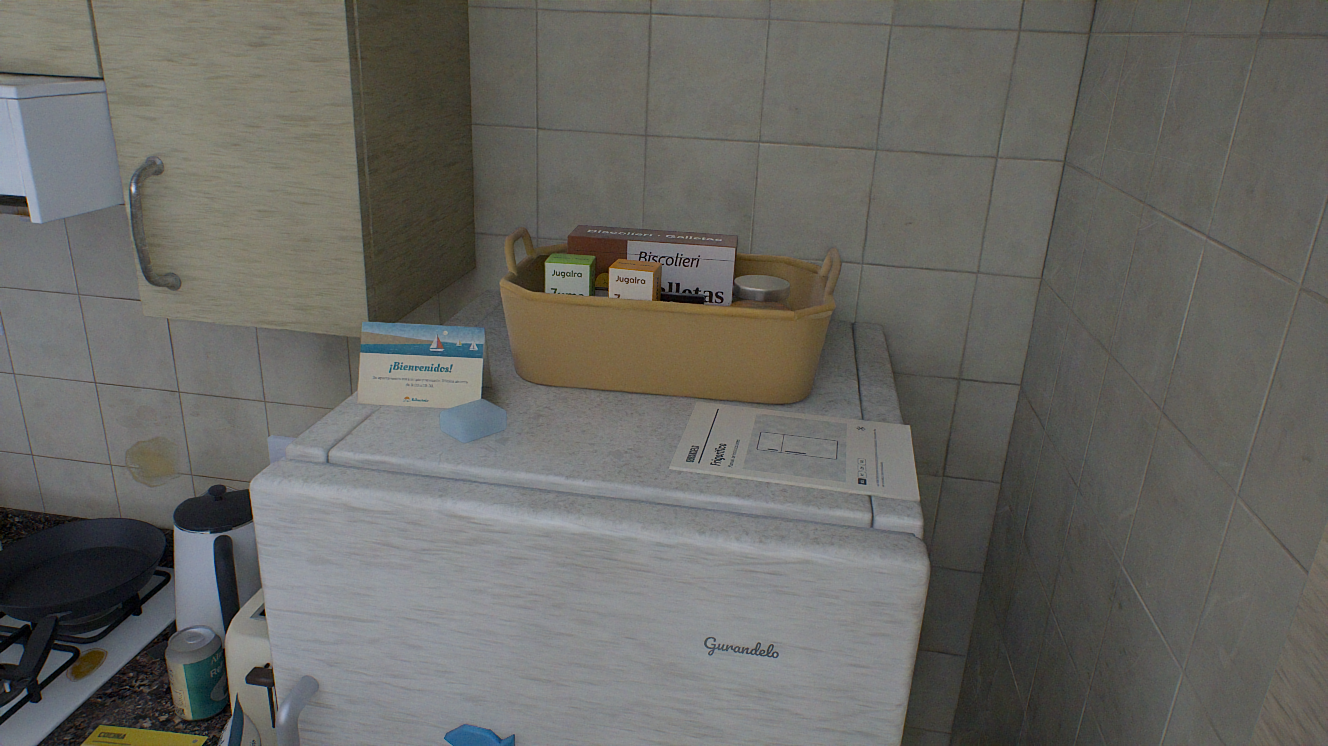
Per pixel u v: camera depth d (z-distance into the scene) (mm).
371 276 991
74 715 1203
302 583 767
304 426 1451
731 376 915
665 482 762
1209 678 643
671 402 924
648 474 774
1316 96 580
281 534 752
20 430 1547
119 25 925
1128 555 809
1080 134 1076
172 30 918
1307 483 548
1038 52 1095
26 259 1428
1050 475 1062
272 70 915
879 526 727
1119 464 851
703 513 720
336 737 821
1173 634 705
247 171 957
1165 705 707
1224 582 635
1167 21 841
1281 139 617
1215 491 661
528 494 736
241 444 1483
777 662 716
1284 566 563
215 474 1512
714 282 1019
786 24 1130
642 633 727
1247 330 638
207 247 996
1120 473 847
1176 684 692
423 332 887
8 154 871
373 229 981
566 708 767
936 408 1269
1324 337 545
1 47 954
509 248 965
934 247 1194
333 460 791
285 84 918
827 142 1171
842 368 1039
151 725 1192
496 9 1181
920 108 1139
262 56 912
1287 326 588
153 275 978
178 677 1167
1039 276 1185
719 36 1148
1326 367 540
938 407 1268
